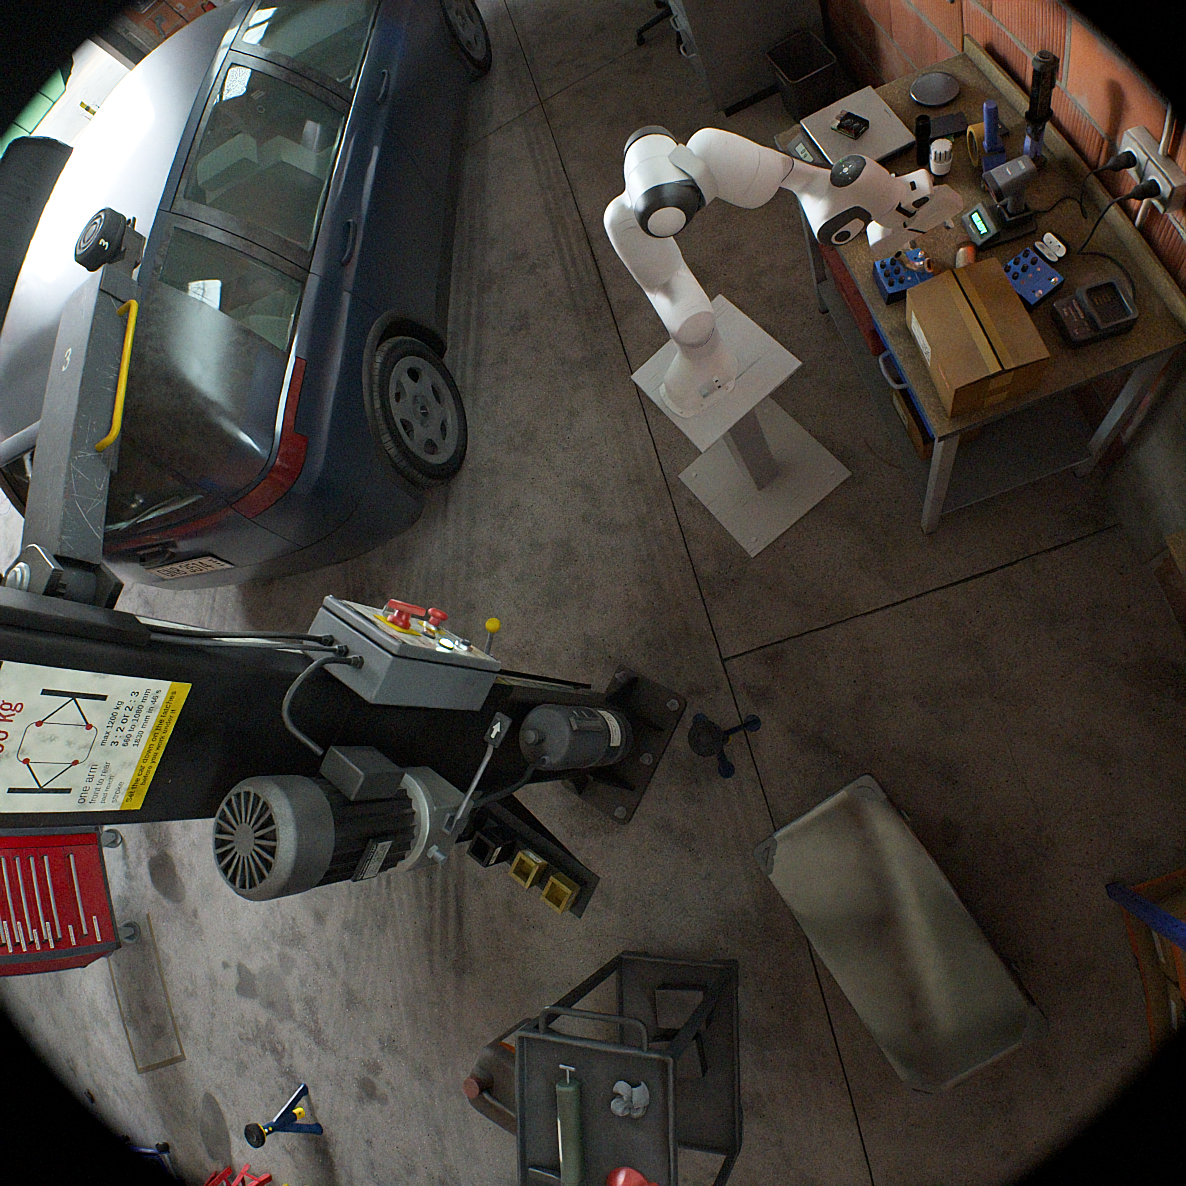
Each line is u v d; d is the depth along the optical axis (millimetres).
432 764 1399
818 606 2231
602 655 2517
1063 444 1844
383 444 2510
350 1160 2440
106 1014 3256
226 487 2061
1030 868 1794
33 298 2129
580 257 3032
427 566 2972
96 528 882
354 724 1130
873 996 1597
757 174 1074
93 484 894
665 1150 1289
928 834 1933
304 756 1068
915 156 1544
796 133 1704
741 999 2032
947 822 1919
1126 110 1087
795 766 2142
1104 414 1787
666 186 1049
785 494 2357
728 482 2457
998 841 1848
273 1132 2393
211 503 2115
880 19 2041
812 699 2170
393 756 1211
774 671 2241
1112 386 1679
